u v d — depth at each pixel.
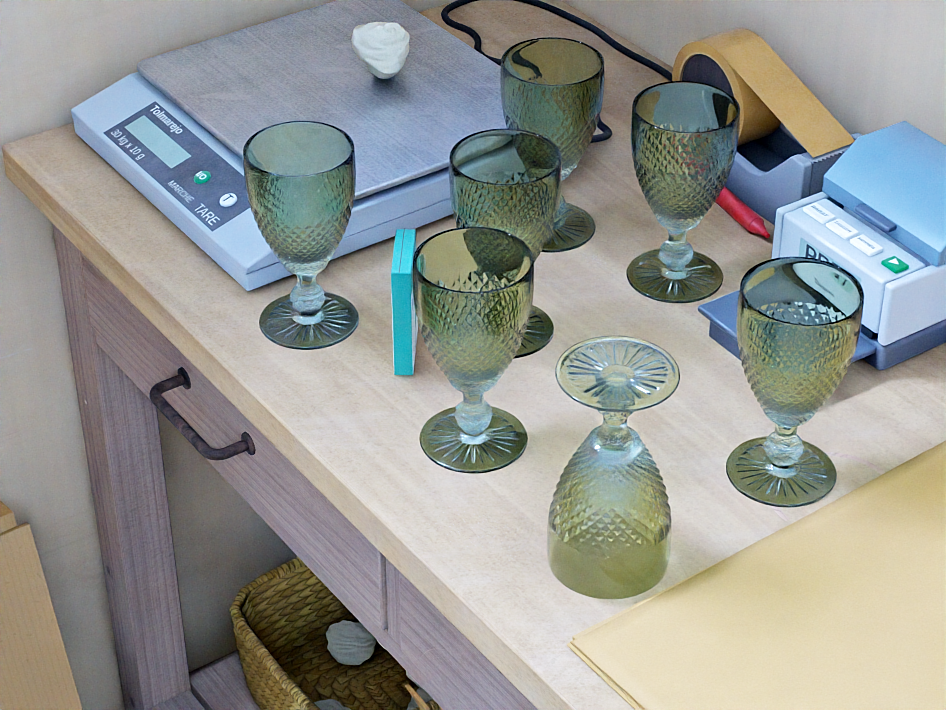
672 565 1.371
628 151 1.819
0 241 1.908
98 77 1.882
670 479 1.445
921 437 1.484
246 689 2.227
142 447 2.010
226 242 1.638
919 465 1.444
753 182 1.722
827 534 1.384
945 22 1.625
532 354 1.568
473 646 1.428
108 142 1.771
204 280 1.651
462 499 1.427
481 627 1.335
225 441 1.699
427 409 1.511
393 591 1.523
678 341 1.582
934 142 1.586
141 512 2.053
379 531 1.420
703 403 1.517
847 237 1.544
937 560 1.361
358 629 2.246
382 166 1.681
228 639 2.378
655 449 1.473
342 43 1.860
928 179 1.540
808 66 1.785
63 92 1.868
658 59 1.962
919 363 1.558
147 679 2.181
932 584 1.342
